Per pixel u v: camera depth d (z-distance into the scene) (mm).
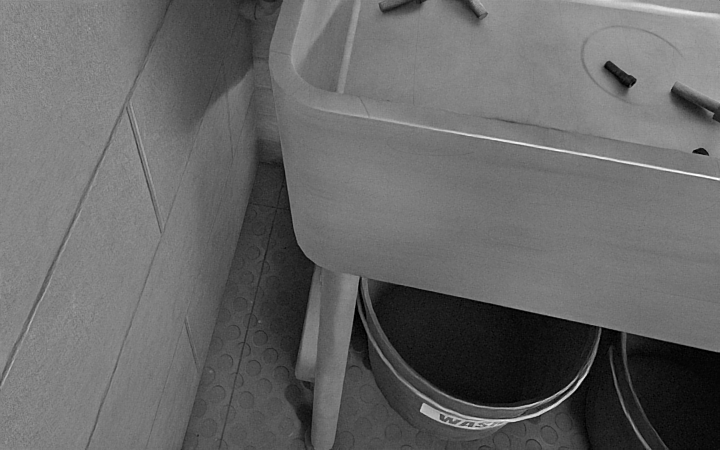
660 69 644
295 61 406
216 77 887
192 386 1039
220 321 1141
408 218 439
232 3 911
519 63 646
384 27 671
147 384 795
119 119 579
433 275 496
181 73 733
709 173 346
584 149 352
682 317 467
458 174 388
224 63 918
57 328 526
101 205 571
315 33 469
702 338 486
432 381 1088
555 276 460
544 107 615
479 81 632
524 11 687
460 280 494
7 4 389
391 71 637
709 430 1058
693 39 668
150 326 769
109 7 524
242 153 1142
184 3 706
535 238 426
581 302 481
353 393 1079
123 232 633
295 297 1167
